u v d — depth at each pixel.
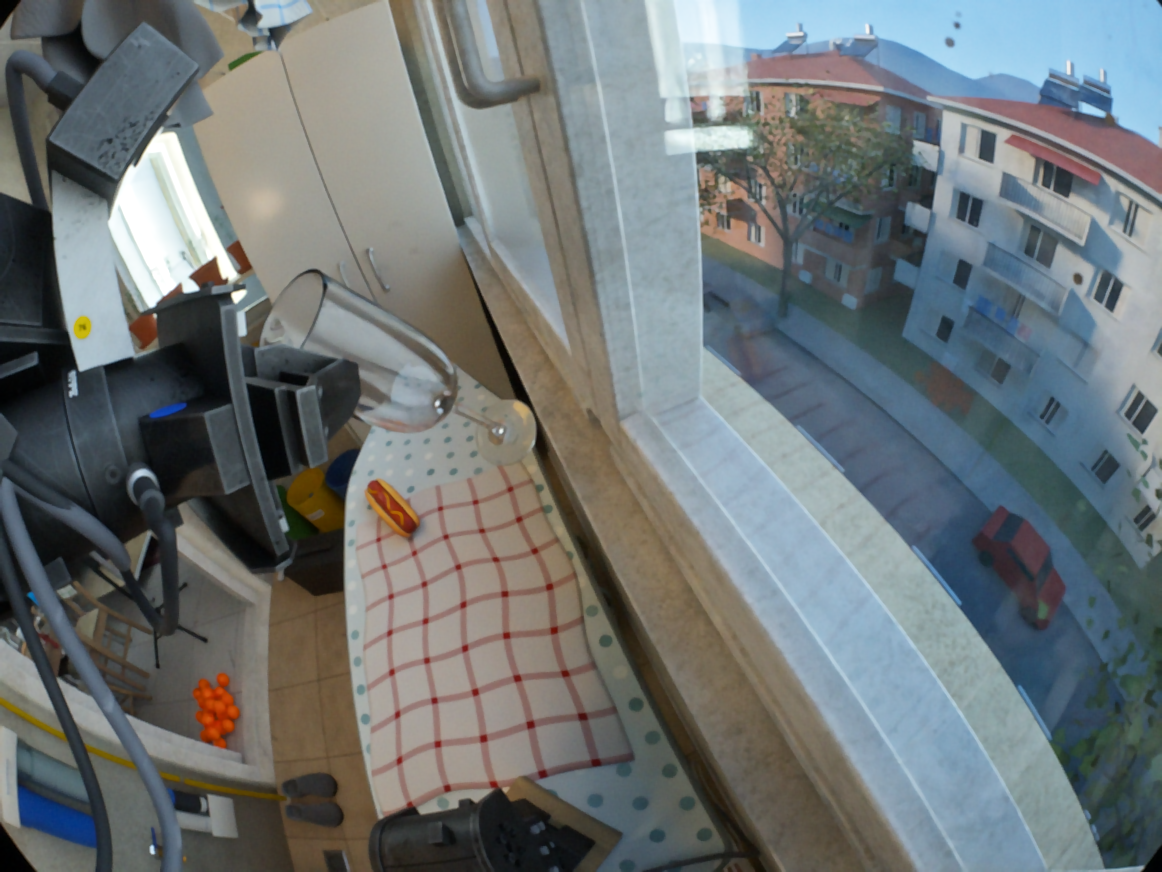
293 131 0.649
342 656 1.224
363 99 0.682
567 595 0.448
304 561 1.309
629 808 0.266
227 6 0.143
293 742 0.944
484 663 0.399
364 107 0.697
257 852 0.470
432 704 0.366
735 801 0.598
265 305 1.198
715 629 0.271
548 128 0.189
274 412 0.094
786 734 0.183
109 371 0.061
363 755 0.318
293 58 0.517
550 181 0.228
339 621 1.338
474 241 1.084
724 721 0.220
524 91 0.169
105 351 0.059
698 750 0.830
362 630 0.441
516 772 0.305
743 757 0.198
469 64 0.147
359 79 0.641
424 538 0.538
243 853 0.418
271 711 1.030
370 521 0.574
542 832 0.200
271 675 1.150
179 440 0.071
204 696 0.938
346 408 0.138
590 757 0.311
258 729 0.961
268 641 1.270
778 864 0.133
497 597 0.459
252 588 1.421
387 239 0.953
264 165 0.664
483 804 0.166
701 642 0.267
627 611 1.175
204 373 0.086
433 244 1.019
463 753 0.323
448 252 1.052
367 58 0.611
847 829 0.121
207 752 0.692
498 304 0.721
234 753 0.816
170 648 1.197
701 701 0.235
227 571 1.297
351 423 1.256
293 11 0.262
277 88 0.550
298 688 1.116
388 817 0.158
